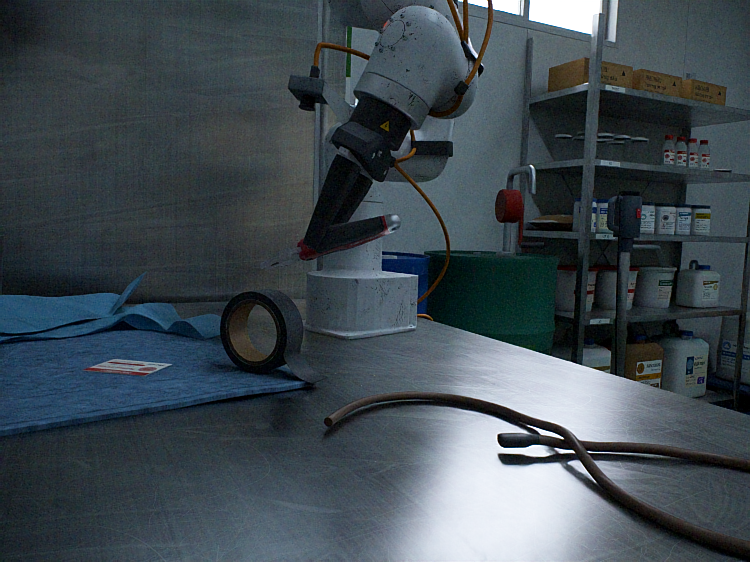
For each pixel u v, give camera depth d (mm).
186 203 1084
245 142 1121
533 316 2387
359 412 473
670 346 3175
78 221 1008
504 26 2877
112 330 750
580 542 288
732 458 384
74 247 1009
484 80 2854
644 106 2921
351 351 693
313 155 1184
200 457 375
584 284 2660
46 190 982
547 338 2462
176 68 1054
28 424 411
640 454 404
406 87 581
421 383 564
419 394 508
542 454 398
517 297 2352
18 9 942
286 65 1142
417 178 834
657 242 3507
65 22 972
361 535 288
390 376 586
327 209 586
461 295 2387
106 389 499
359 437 418
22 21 946
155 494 323
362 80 597
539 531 297
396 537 287
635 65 3291
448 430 438
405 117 599
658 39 3352
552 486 349
